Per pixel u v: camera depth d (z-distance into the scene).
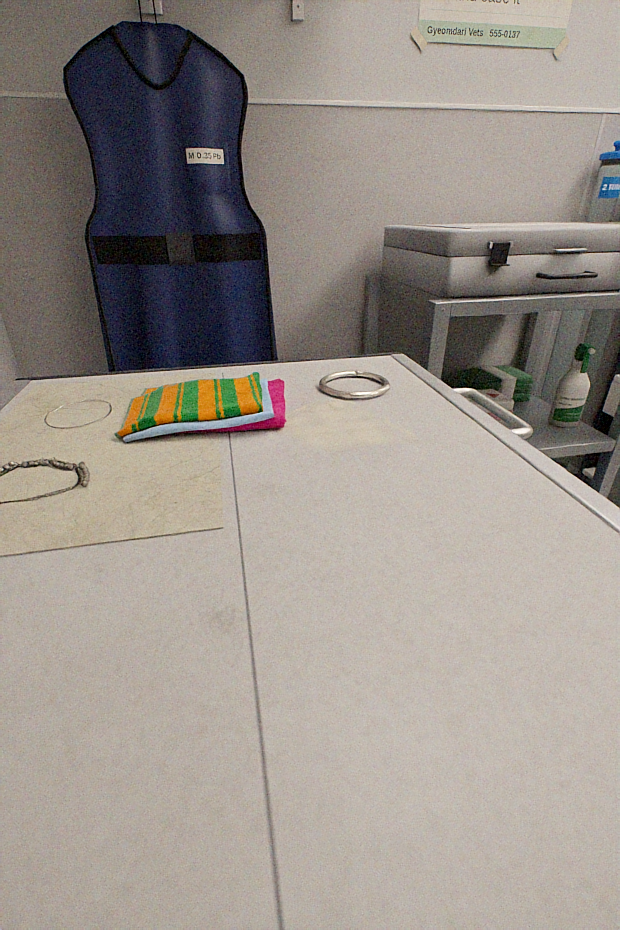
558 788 0.191
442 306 0.875
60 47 0.923
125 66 0.885
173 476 0.419
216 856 0.173
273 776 0.197
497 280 0.903
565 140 1.190
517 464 0.435
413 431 0.502
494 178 1.201
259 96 1.025
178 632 0.265
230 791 0.192
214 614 0.277
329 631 0.264
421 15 1.011
